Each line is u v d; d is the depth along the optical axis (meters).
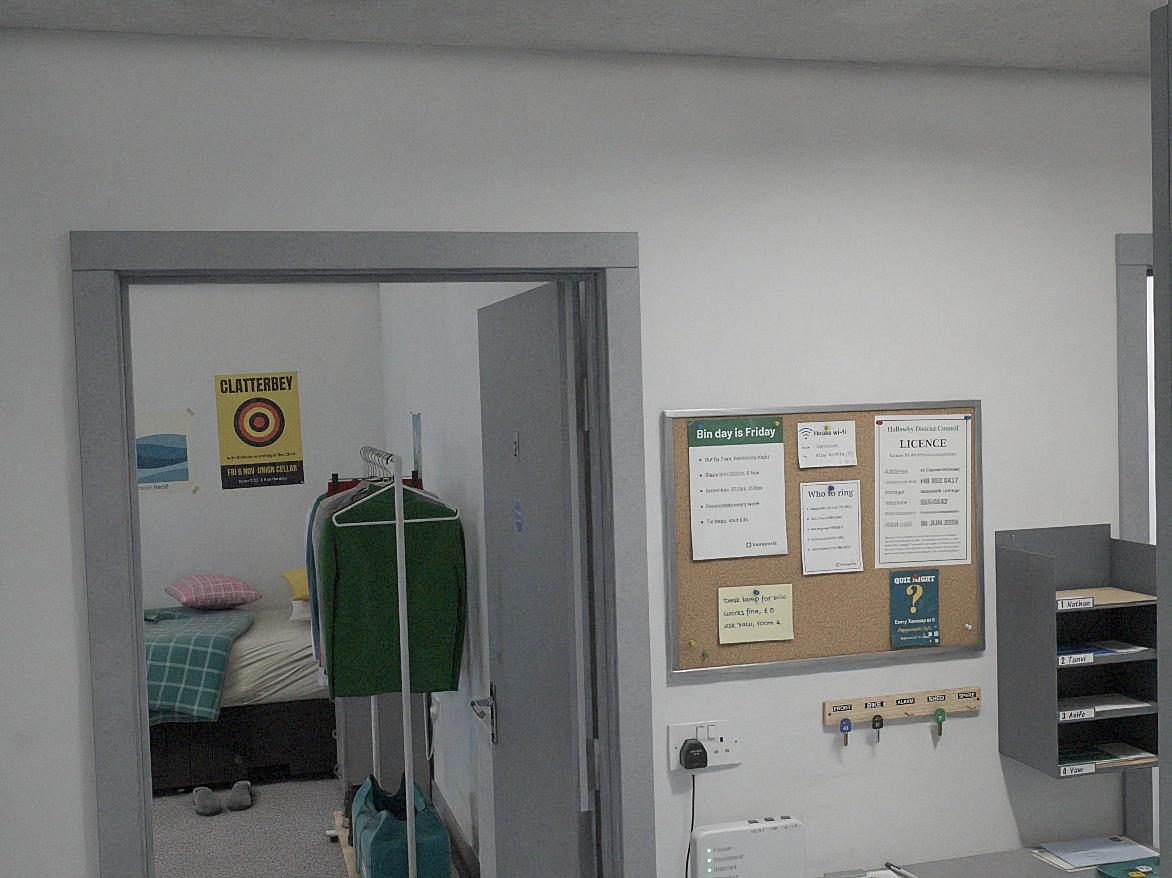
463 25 2.173
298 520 6.890
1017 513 2.630
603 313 2.386
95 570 2.155
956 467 2.575
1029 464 2.633
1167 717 0.882
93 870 2.185
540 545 2.709
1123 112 2.663
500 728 3.209
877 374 2.537
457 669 4.479
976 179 2.579
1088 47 2.446
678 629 2.433
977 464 2.583
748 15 2.166
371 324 6.956
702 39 2.307
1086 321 2.657
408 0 2.027
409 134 2.282
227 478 6.786
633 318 2.386
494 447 3.137
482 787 4.042
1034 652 2.503
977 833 2.631
